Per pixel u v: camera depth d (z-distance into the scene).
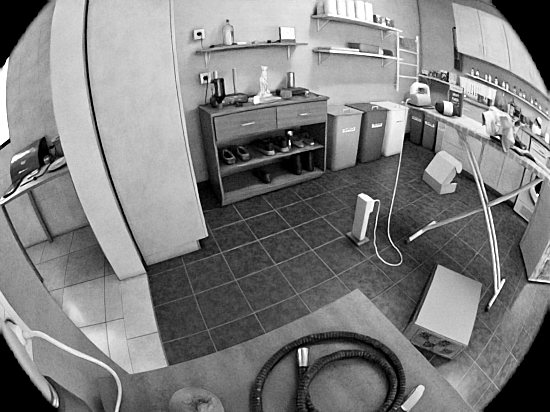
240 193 2.104
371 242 1.644
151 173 1.303
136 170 1.253
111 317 1.181
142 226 1.416
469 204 1.901
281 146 2.121
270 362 0.335
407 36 2.498
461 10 1.517
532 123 1.275
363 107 2.453
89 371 0.320
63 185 1.679
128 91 1.041
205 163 2.252
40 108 1.271
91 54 0.840
